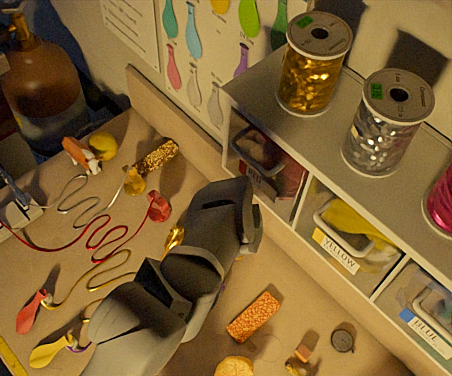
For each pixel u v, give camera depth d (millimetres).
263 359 1007
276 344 1023
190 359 1001
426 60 581
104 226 1147
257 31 765
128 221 1157
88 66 1474
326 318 1056
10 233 1118
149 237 1138
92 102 1494
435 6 533
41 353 984
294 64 574
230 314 1052
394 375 1001
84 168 1228
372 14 601
